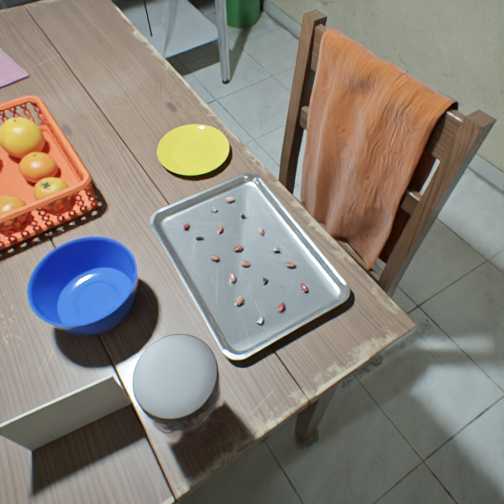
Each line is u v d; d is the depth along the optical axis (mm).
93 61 1066
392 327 667
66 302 675
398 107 787
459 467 1243
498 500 1206
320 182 1074
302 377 625
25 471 568
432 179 804
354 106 891
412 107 762
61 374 634
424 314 1499
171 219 787
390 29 1921
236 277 716
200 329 668
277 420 594
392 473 1233
